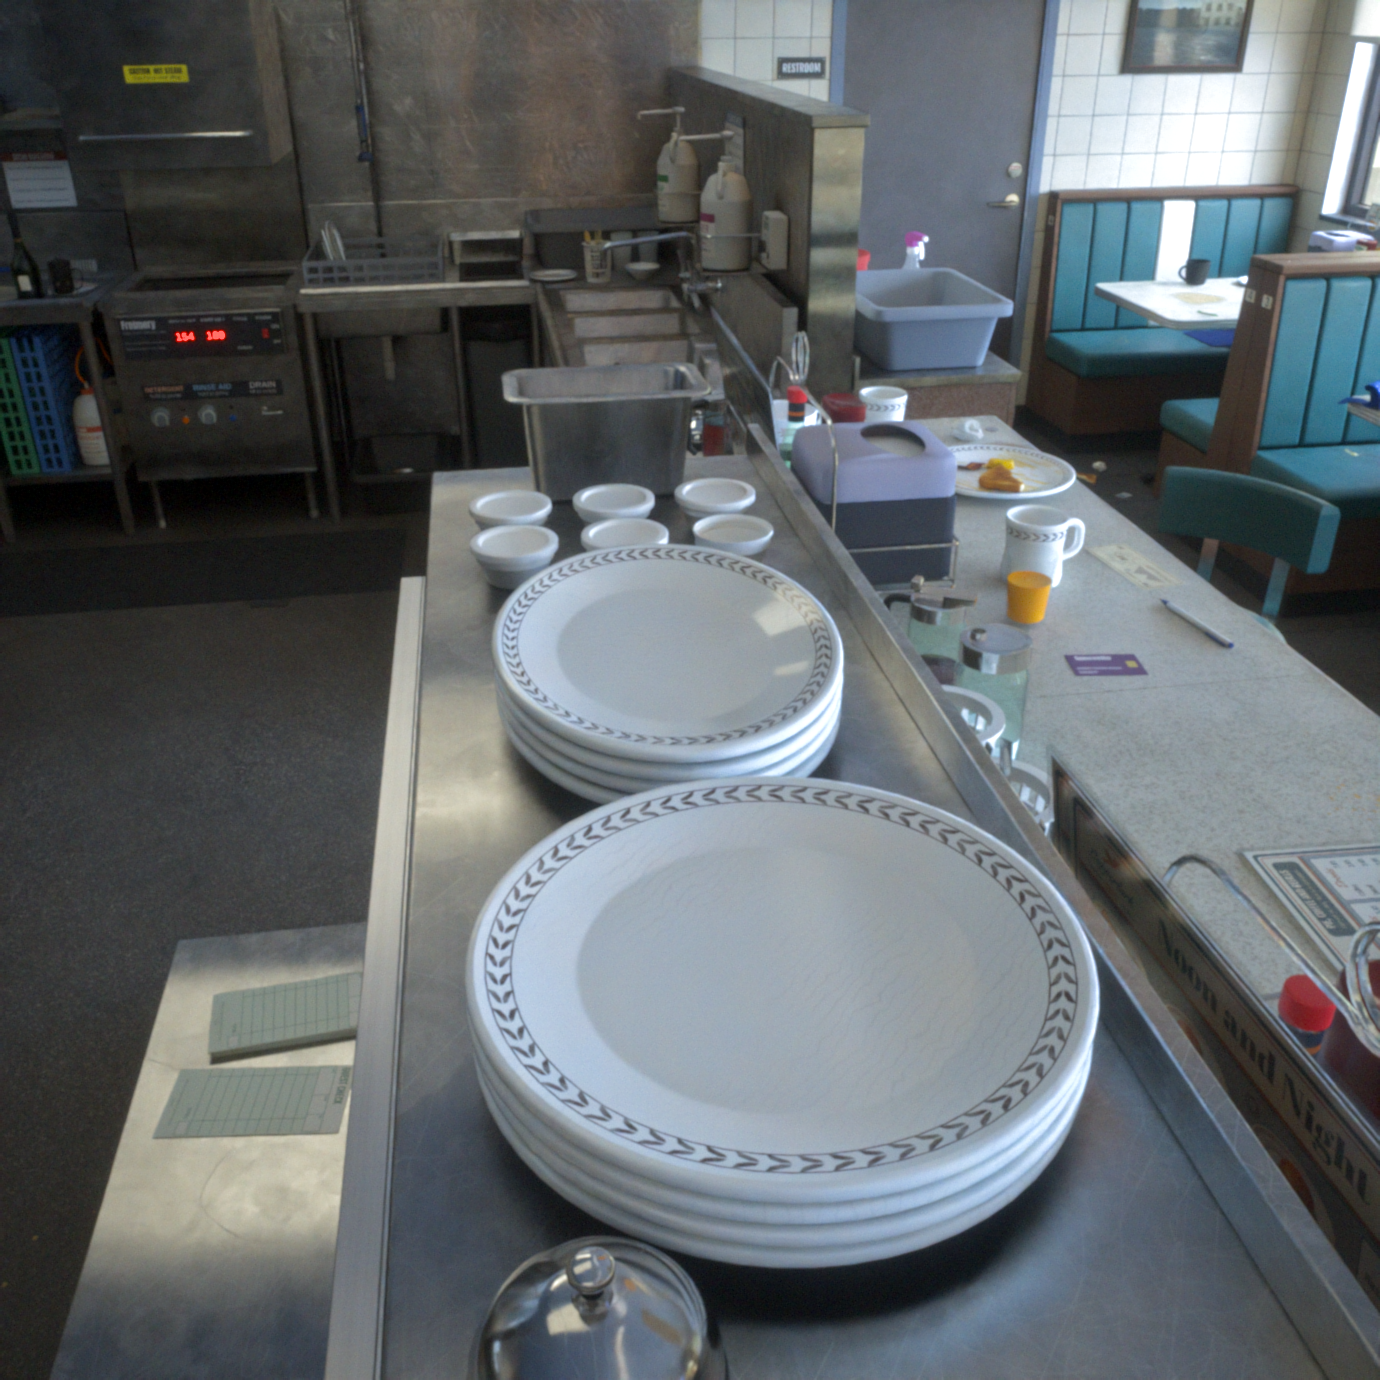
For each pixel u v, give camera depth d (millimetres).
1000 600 1706
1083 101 5437
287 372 4771
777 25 5122
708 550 898
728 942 548
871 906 569
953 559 1831
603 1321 384
